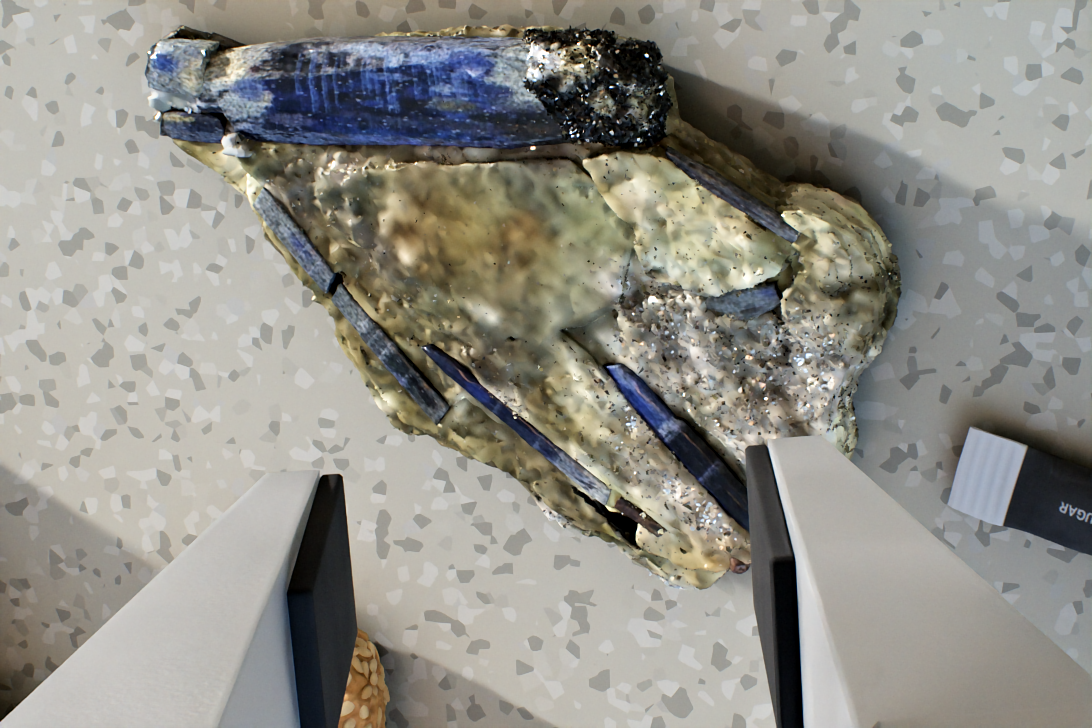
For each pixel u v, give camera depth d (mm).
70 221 418
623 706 414
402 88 379
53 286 422
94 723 182
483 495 411
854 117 376
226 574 217
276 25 398
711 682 409
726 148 375
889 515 221
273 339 414
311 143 388
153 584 216
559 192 378
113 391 425
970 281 378
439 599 418
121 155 412
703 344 378
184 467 425
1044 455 379
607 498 391
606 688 414
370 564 420
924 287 381
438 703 424
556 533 409
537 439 391
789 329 374
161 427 424
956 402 384
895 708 173
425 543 416
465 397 393
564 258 381
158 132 409
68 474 432
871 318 369
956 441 386
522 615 415
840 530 217
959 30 368
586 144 376
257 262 411
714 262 373
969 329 380
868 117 376
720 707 410
